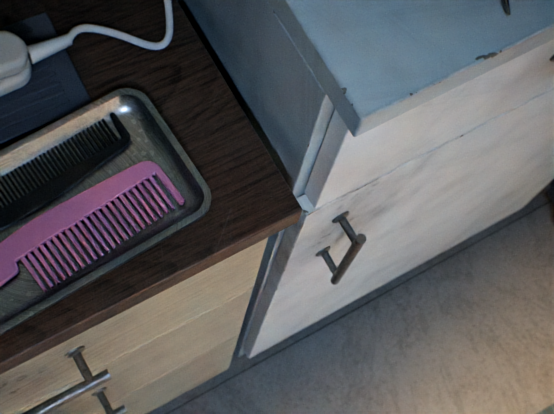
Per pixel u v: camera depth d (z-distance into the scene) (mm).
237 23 593
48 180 573
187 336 855
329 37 495
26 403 741
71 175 570
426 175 774
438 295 1381
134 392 985
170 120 599
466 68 502
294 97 562
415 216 930
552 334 1387
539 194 1310
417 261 1275
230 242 579
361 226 824
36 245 553
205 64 615
